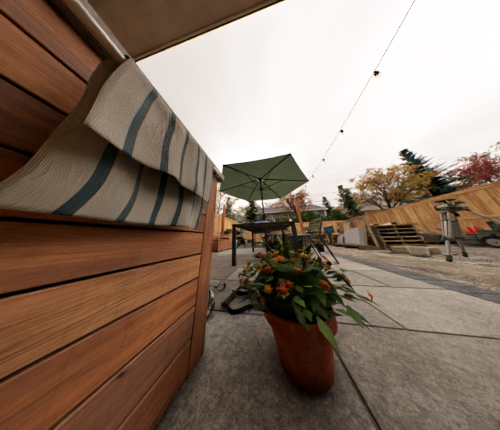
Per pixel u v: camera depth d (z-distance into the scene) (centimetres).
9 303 10.1
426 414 20.7
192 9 102.2
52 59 13.9
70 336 12.8
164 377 21.9
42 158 10.2
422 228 402.1
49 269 12.1
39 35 13.2
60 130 11.4
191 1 98.8
